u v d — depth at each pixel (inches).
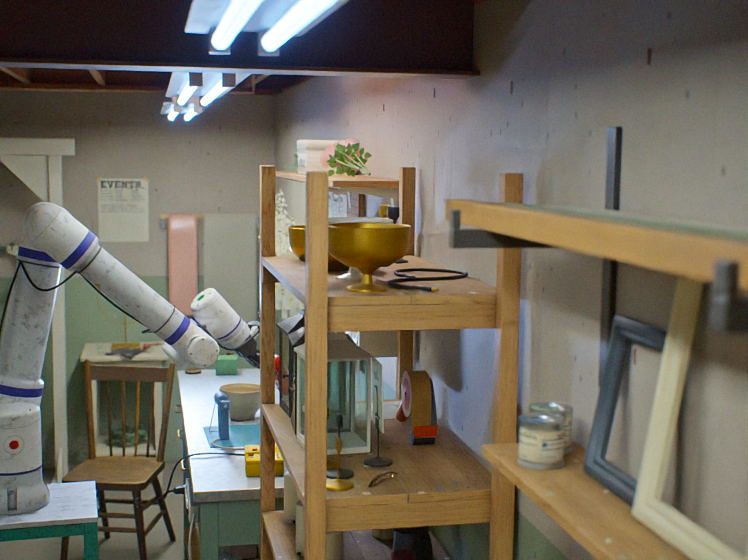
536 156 80.77
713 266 38.40
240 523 119.40
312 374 80.28
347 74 94.76
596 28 69.71
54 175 227.59
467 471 90.73
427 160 112.38
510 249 82.30
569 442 70.78
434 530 111.36
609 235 47.06
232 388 152.54
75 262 121.03
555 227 53.31
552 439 66.87
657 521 55.37
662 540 54.82
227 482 120.55
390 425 105.87
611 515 58.56
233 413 148.33
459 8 95.55
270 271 104.33
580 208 67.34
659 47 61.16
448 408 105.55
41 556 192.45
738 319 34.29
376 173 137.66
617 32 66.60
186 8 90.80
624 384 66.21
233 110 244.88
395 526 84.60
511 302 82.81
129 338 246.08
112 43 89.92
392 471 90.47
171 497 226.26
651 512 56.47
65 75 242.25
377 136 136.79
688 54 57.89
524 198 83.47
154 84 246.40
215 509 118.64
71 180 239.47
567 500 61.03
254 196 248.11
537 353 81.06
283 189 233.18
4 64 88.34
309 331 79.85
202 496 117.38
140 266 244.71
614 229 46.55
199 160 244.64
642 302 63.66
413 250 115.81
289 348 107.64
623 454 66.47
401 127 123.76
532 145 81.59
